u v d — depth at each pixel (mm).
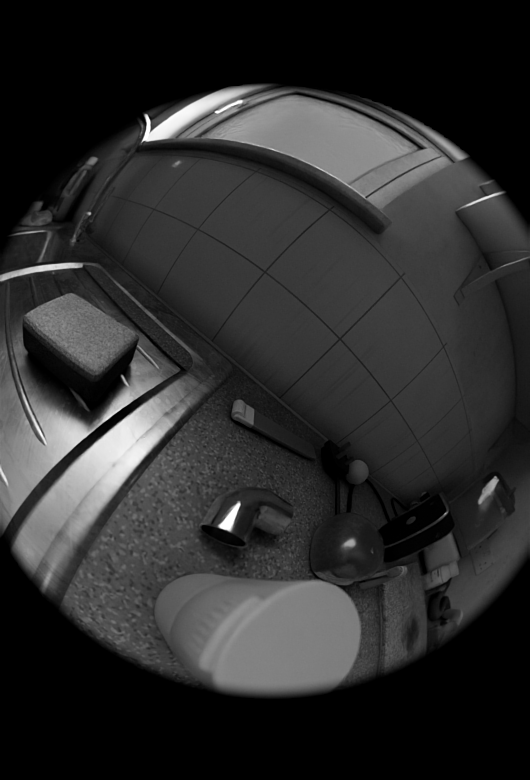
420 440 300
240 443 170
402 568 85
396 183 142
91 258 152
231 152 102
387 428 299
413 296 195
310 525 146
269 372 287
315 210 165
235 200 167
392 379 259
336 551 99
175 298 252
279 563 96
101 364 78
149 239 201
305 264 209
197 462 123
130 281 209
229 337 271
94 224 118
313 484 199
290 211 171
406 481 359
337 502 189
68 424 63
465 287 149
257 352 276
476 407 245
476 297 154
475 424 263
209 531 87
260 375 292
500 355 175
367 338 240
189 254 216
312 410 305
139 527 61
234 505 89
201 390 177
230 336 270
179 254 216
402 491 379
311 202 159
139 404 115
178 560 61
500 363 182
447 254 142
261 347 272
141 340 166
